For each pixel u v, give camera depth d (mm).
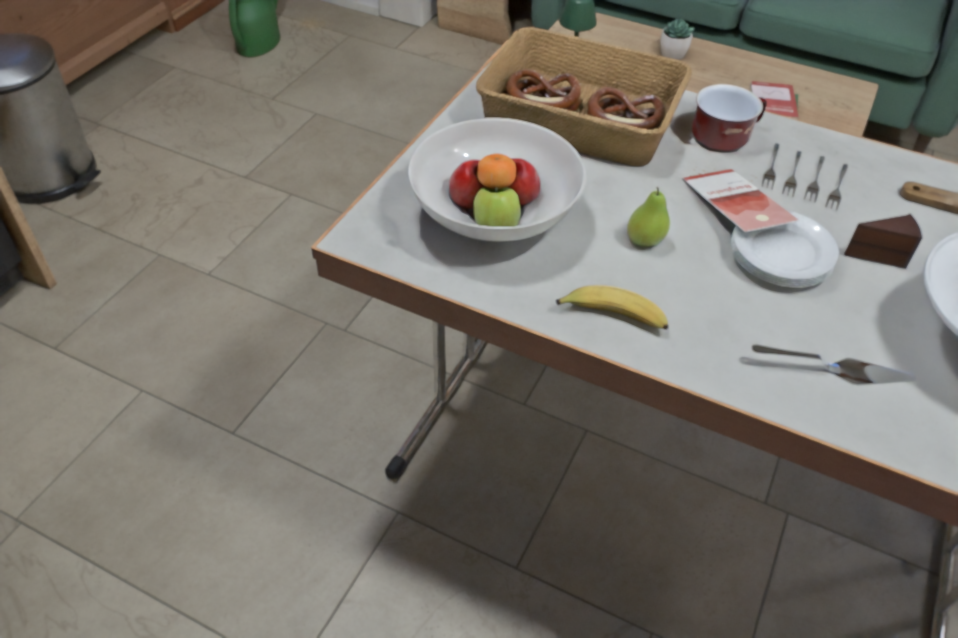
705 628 1723
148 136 2823
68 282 2355
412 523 1871
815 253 1370
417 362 2183
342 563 1804
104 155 2748
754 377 1220
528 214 1427
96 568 1786
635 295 1275
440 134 1456
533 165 1479
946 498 1108
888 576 1808
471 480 1949
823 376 1224
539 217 1408
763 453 2014
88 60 2947
